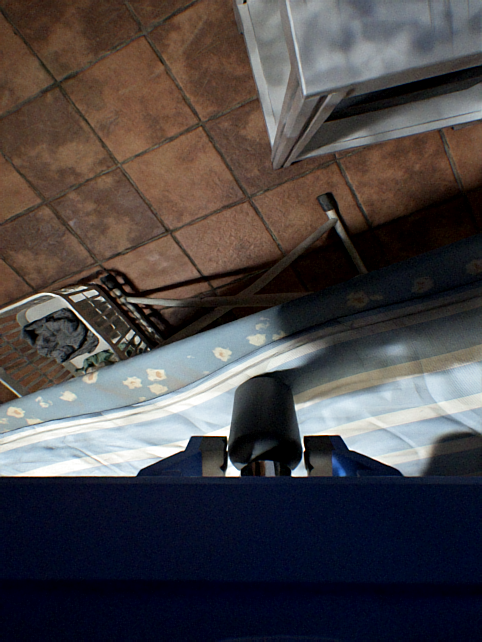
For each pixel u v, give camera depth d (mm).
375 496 87
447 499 85
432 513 80
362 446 219
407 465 226
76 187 960
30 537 74
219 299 592
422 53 268
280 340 184
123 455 231
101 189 957
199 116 867
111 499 87
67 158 923
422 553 68
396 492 88
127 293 1107
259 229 992
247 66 813
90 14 781
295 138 482
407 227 972
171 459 122
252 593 62
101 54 815
